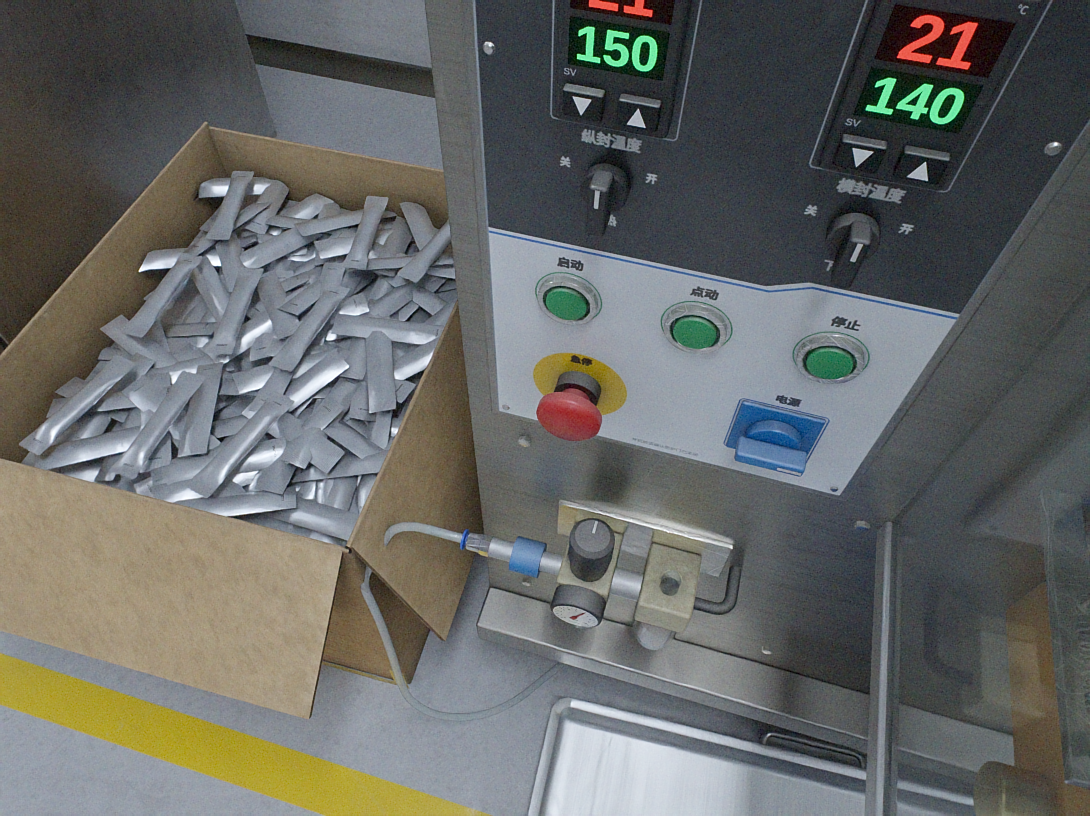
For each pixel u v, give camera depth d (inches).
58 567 25.32
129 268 33.06
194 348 32.43
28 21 32.00
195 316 33.63
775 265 14.26
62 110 34.63
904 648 25.89
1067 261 12.90
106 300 32.14
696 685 29.78
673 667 30.16
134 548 24.92
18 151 32.98
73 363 31.09
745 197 13.29
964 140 11.18
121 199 39.33
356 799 32.88
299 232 35.45
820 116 11.77
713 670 30.13
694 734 32.83
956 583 21.78
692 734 32.83
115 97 37.38
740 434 18.42
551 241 15.36
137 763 33.54
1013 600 21.65
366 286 35.00
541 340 17.90
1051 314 13.82
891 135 11.42
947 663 25.88
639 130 12.54
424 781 33.36
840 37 10.79
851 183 12.51
